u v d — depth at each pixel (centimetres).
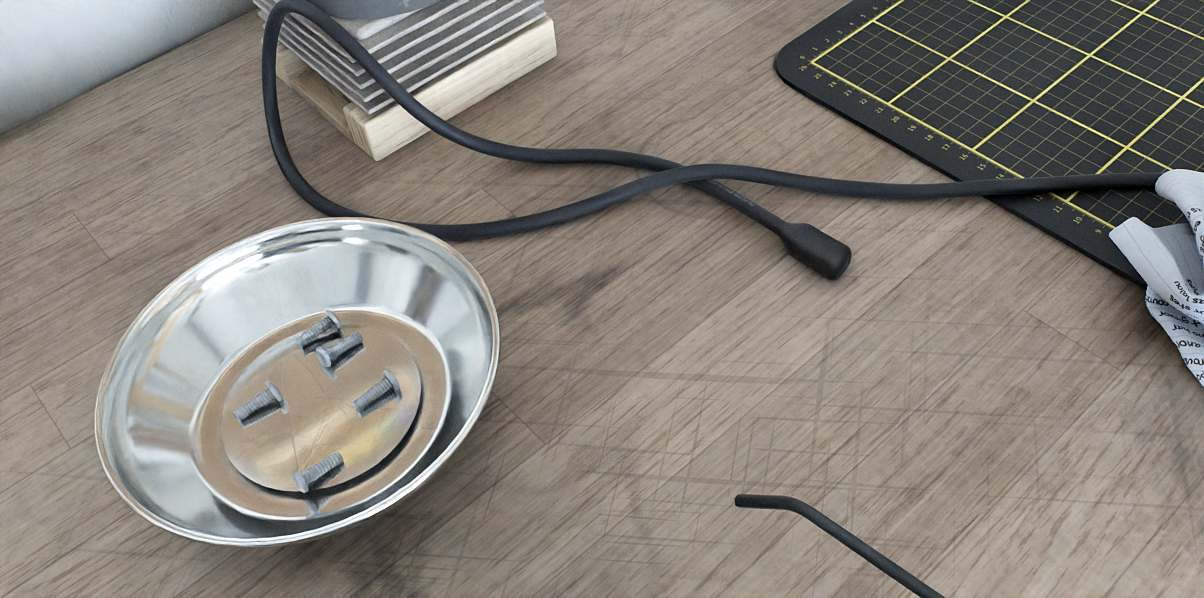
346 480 37.4
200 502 36.7
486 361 38.6
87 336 45.2
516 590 36.1
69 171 52.6
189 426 39.5
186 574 37.4
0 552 38.5
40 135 54.8
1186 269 40.6
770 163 49.4
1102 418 38.9
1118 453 37.9
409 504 38.6
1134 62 51.8
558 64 55.6
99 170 52.5
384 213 49.0
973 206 46.6
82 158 53.3
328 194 50.1
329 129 53.4
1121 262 43.4
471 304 40.4
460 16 49.9
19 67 54.5
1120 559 35.3
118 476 35.3
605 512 37.8
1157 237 40.2
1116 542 35.7
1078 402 39.5
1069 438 38.5
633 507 37.9
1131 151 47.7
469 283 40.4
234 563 37.5
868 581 35.4
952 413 39.5
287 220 49.1
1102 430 38.6
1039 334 41.7
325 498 37.3
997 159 48.0
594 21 58.0
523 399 41.4
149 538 38.4
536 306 44.5
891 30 55.0
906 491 37.5
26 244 49.3
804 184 47.3
